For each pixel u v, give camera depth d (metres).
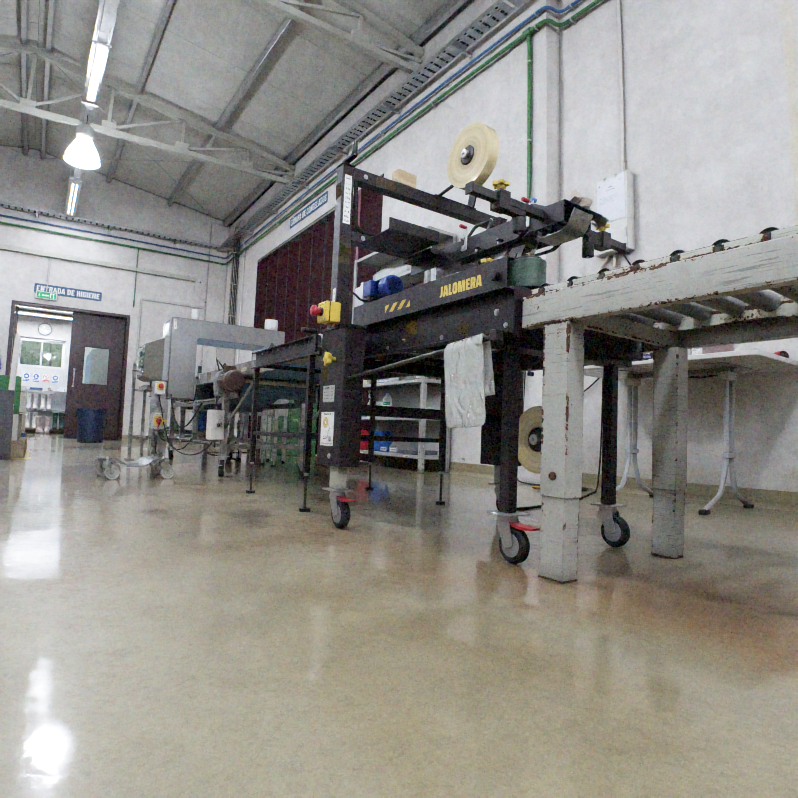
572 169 4.110
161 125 8.006
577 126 4.089
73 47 6.501
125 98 7.445
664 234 3.457
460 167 2.083
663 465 1.589
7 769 0.481
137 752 0.531
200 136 8.162
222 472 3.578
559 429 1.294
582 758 0.555
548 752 0.566
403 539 1.733
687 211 3.333
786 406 2.810
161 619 0.918
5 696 0.616
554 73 4.229
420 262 2.184
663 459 1.591
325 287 7.305
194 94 7.163
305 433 2.257
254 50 6.192
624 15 3.771
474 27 4.618
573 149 4.111
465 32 4.679
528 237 1.746
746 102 3.047
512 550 1.436
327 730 0.597
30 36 6.339
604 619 1.009
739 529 2.108
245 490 2.888
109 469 3.076
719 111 3.181
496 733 0.603
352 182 2.031
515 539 1.431
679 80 3.405
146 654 0.771
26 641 0.782
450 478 4.229
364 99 6.669
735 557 1.580
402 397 5.551
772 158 2.921
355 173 2.040
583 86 4.057
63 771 0.488
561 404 1.293
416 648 0.848
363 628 0.928
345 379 1.867
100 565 1.240
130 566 1.249
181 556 1.375
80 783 0.473
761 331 1.437
